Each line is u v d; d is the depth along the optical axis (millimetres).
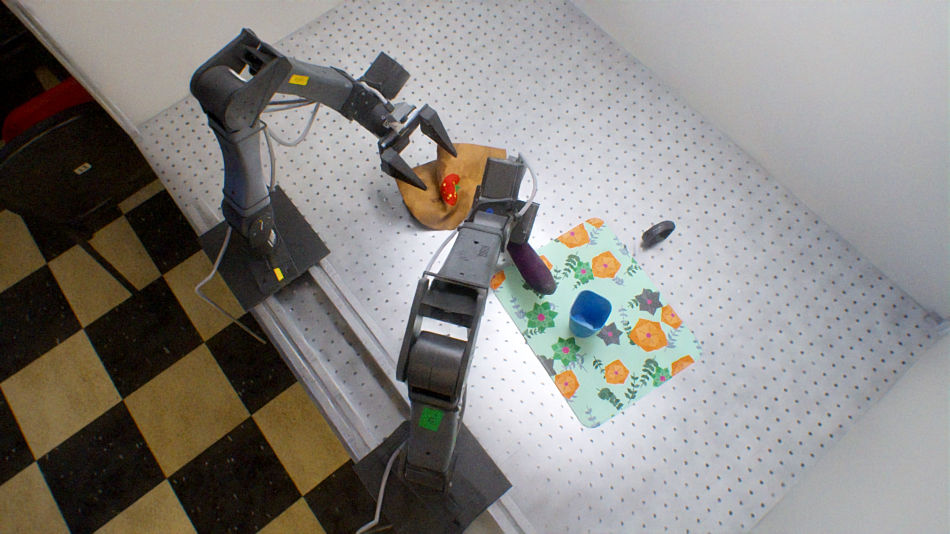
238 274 1146
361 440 1037
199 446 1899
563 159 1274
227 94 815
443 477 854
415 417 785
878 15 871
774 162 1215
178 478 1865
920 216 1016
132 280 2119
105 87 1212
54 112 1712
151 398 1961
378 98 1108
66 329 2057
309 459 1876
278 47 1409
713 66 1192
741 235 1197
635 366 1101
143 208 2226
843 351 1105
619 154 1275
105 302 2091
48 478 1875
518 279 1171
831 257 1174
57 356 2022
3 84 2447
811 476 998
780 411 1068
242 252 1163
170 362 2004
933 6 805
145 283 2113
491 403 1087
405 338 683
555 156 1277
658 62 1314
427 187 1244
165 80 1292
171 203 2231
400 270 1189
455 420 777
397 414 1085
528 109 1324
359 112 1073
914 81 887
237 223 1037
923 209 1004
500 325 1142
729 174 1250
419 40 1405
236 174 960
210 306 2075
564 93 1337
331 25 1429
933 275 1067
